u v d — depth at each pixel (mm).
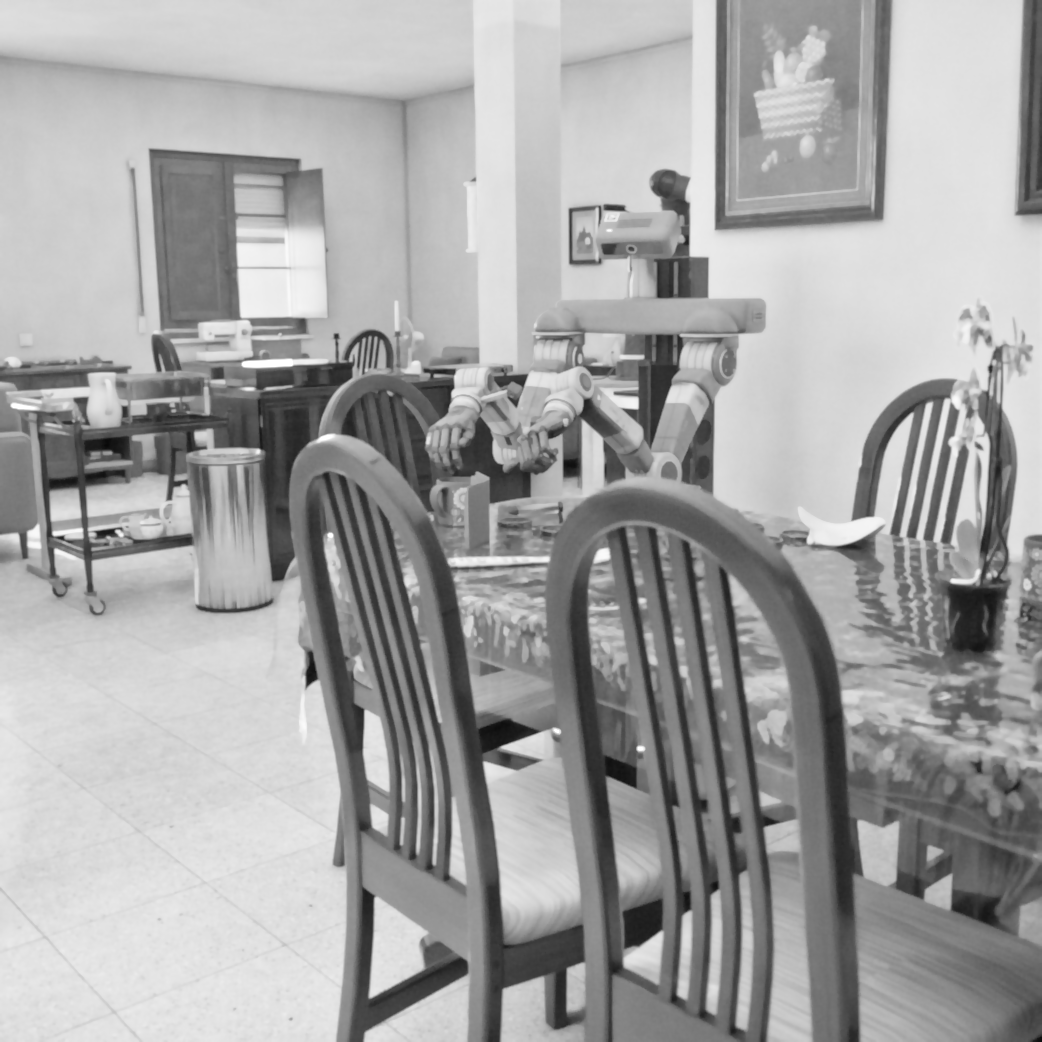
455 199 9274
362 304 9605
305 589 1560
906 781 1213
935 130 2923
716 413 3607
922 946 1356
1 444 5564
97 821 2846
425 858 1522
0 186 7746
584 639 1189
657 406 2973
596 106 8025
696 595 1054
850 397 3217
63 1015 2073
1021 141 2713
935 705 1296
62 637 4410
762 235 3386
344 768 1621
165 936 2328
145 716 3562
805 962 1325
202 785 3051
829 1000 1060
